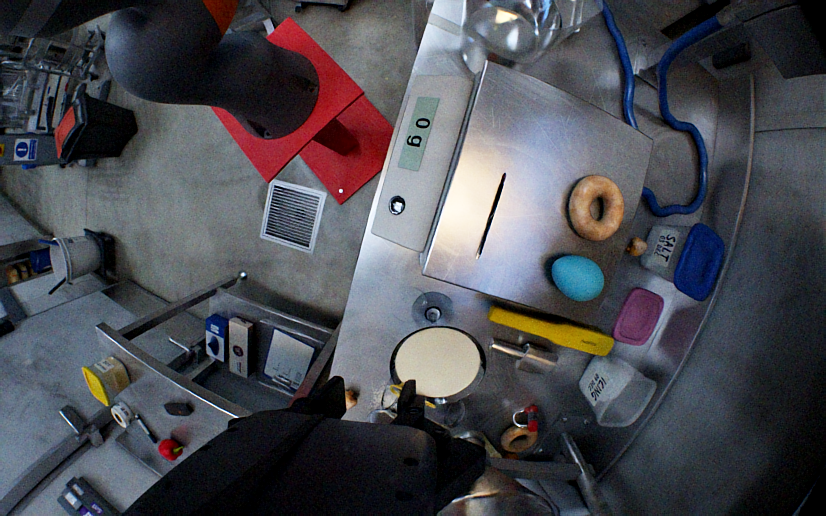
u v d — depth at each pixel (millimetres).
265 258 1445
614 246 333
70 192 1535
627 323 450
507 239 348
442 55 386
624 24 322
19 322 685
